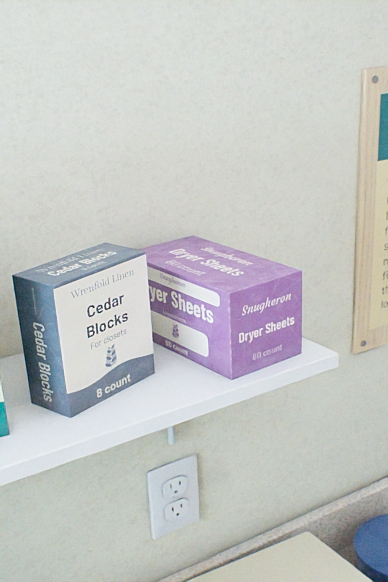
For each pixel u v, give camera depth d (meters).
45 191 0.835
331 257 1.087
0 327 0.859
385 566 1.143
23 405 0.771
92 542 1.028
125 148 0.868
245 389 0.797
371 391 1.227
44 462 0.697
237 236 0.990
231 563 1.099
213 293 0.783
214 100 0.908
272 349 0.825
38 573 0.997
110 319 0.755
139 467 1.028
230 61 0.902
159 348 0.878
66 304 0.708
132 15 0.822
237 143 0.944
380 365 1.218
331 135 1.017
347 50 0.985
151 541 1.083
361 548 1.180
